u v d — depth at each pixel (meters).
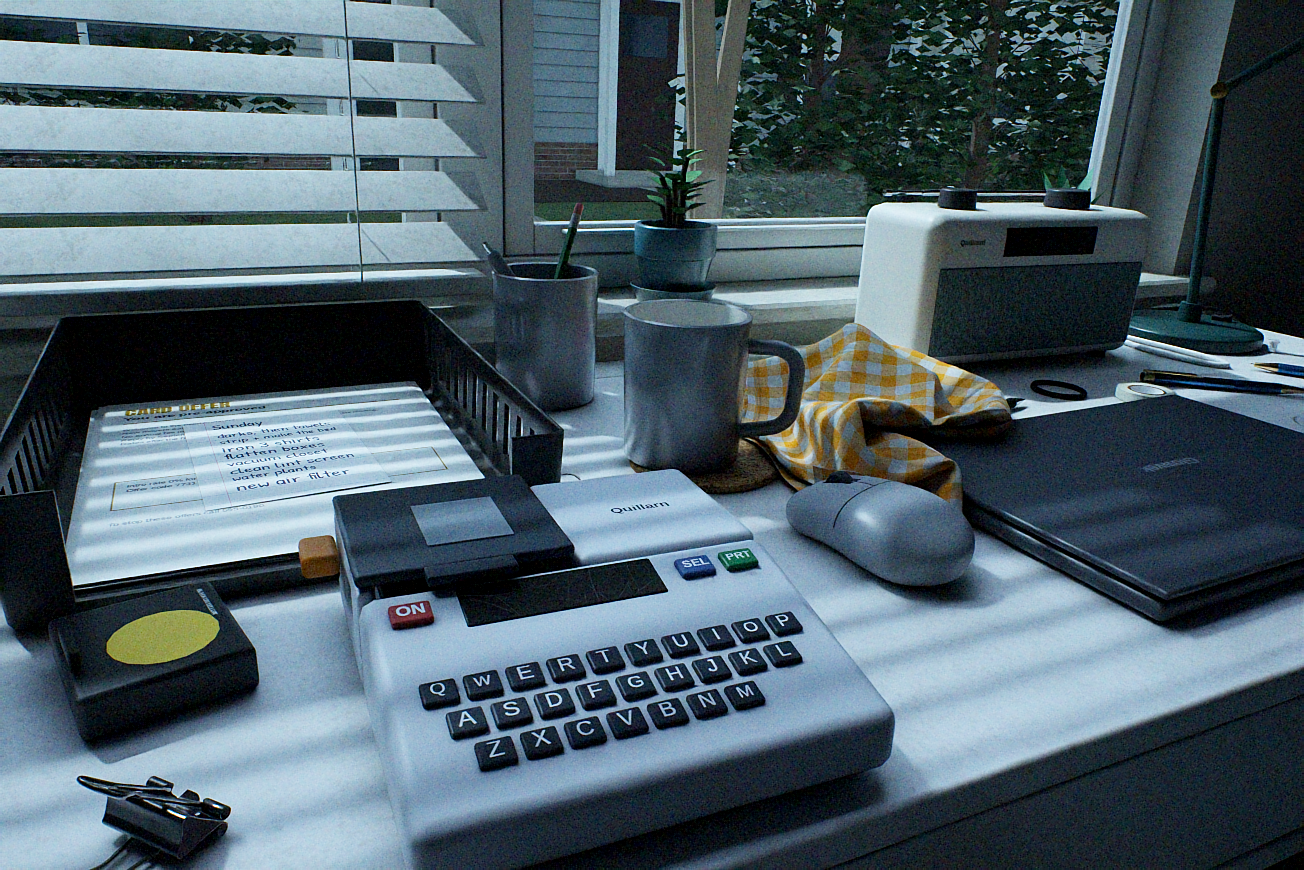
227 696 0.363
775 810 0.319
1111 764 0.380
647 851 0.299
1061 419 0.684
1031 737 0.362
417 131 0.787
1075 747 0.360
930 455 0.558
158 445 0.594
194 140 0.707
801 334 0.975
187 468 0.560
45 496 0.384
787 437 0.670
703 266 0.892
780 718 0.318
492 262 0.690
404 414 0.670
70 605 0.404
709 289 0.934
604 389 0.775
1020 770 0.348
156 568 0.444
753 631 0.351
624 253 0.967
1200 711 0.391
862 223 1.084
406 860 0.272
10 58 0.654
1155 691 0.395
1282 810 0.461
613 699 0.314
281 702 0.364
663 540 0.398
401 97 0.751
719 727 0.311
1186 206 1.189
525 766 0.288
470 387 0.634
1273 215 1.265
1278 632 0.446
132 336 0.684
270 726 0.350
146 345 0.689
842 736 0.319
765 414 0.713
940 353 0.846
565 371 0.707
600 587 0.365
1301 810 0.470
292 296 0.758
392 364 0.771
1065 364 0.917
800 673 0.338
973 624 0.441
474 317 0.818
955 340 0.848
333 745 0.341
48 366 0.578
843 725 0.320
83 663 0.349
